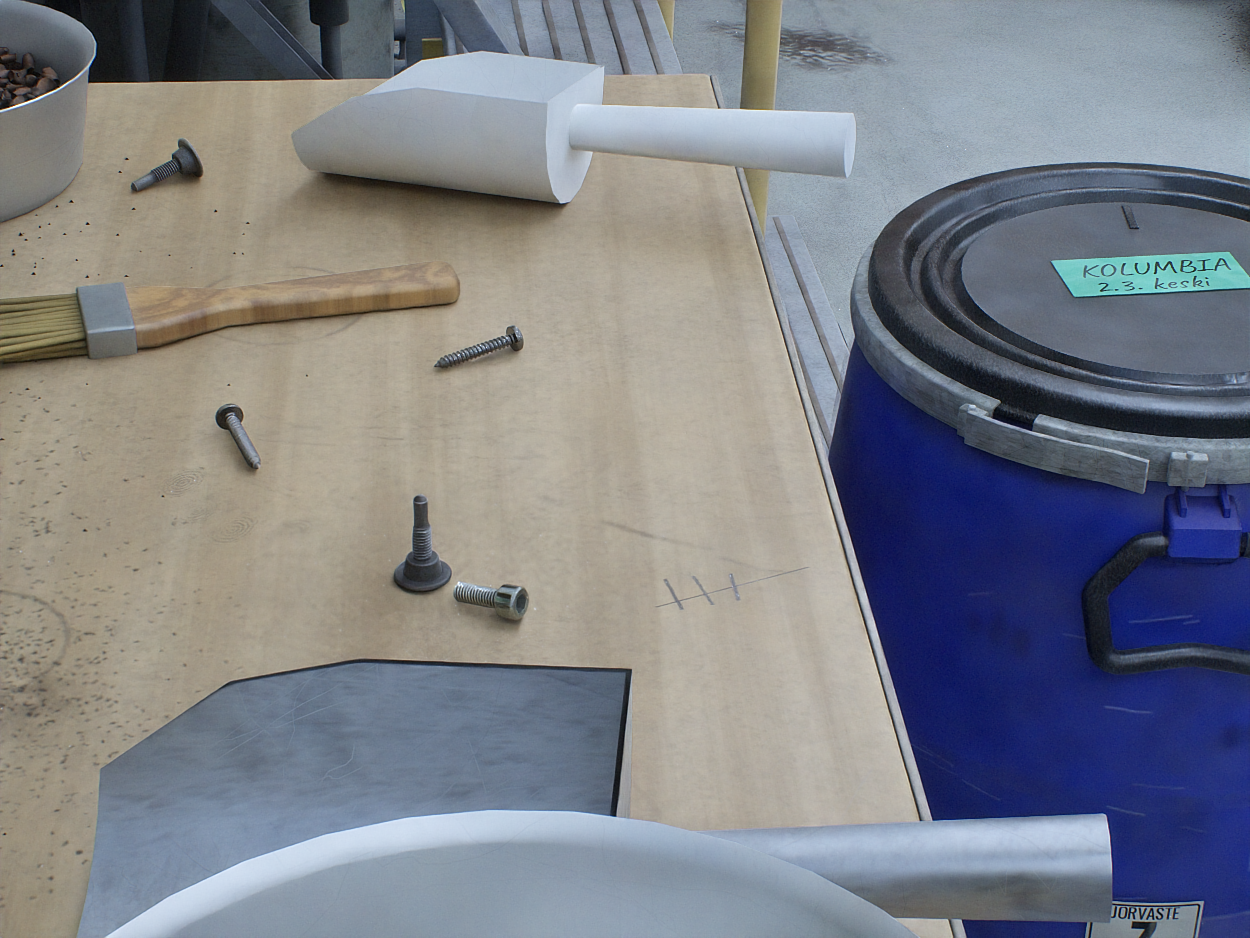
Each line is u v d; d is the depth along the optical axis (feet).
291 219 3.107
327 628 2.310
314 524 2.471
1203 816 4.709
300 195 3.172
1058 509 4.474
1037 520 4.500
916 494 4.673
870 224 9.828
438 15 8.046
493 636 2.302
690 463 2.587
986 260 4.912
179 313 2.803
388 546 2.437
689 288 2.951
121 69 9.266
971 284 4.816
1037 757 4.694
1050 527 4.493
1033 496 4.490
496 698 1.938
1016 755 4.713
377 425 2.649
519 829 1.448
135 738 2.157
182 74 8.406
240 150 3.297
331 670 1.935
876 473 4.780
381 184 3.206
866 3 12.092
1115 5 12.115
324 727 1.961
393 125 3.058
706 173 3.252
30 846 2.027
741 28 11.761
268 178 3.217
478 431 2.641
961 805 4.844
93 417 2.656
